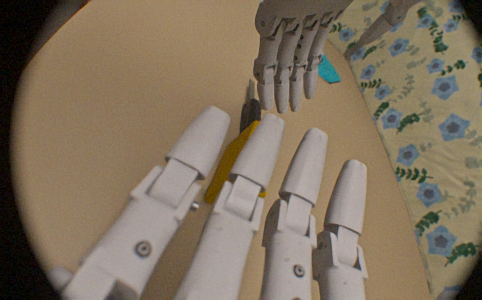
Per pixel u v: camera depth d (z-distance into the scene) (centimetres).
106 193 15.1
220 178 18.9
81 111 16.5
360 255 7.0
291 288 5.0
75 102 16.4
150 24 26.3
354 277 6.1
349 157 43.8
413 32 66.5
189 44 29.3
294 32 14.9
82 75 17.8
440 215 45.4
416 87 60.5
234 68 33.2
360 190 8.2
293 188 7.6
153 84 22.4
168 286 14.7
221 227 5.5
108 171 15.9
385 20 16.2
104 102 18.1
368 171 46.7
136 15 25.5
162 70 24.1
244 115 27.5
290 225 7.0
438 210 46.3
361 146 51.1
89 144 15.8
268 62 15.3
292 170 8.1
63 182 13.6
